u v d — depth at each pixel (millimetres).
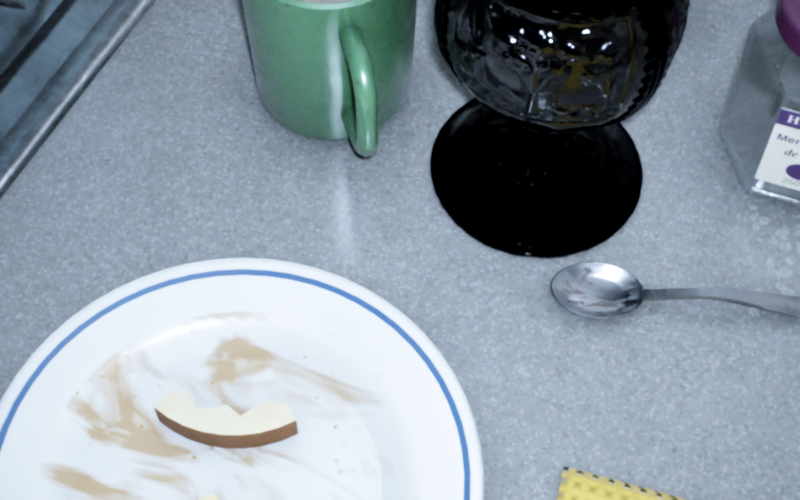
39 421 518
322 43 556
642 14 473
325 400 539
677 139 623
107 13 660
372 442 528
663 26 480
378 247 587
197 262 556
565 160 582
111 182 605
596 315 562
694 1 674
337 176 609
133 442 527
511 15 475
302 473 521
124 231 590
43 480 506
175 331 544
